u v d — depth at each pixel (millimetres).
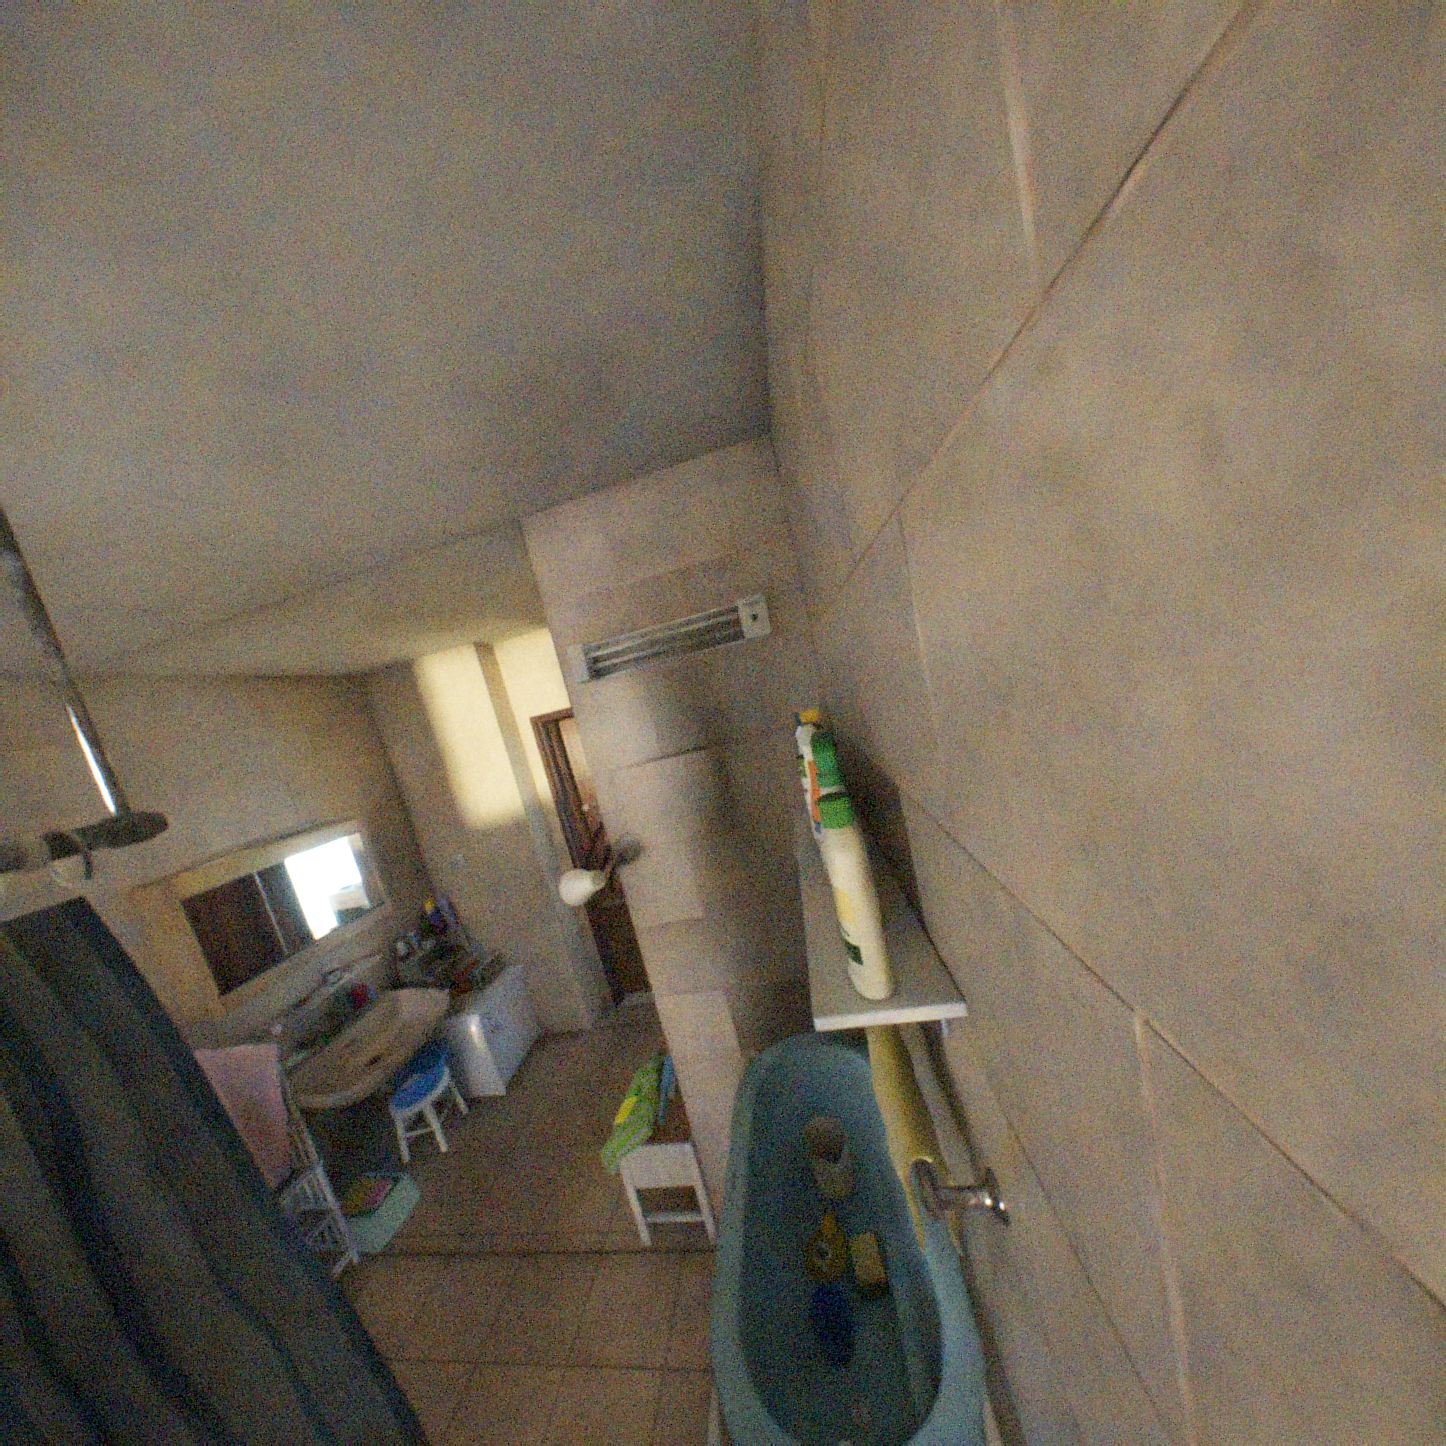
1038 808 205
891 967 477
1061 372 134
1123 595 130
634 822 1317
